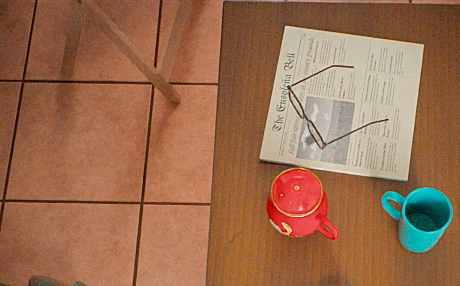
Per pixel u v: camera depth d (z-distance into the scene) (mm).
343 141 1250
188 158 1728
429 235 1108
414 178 1236
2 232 1666
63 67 1765
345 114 1267
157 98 1781
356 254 1191
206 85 1794
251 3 1352
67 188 1702
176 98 1760
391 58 1304
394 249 1194
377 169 1232
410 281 1176
